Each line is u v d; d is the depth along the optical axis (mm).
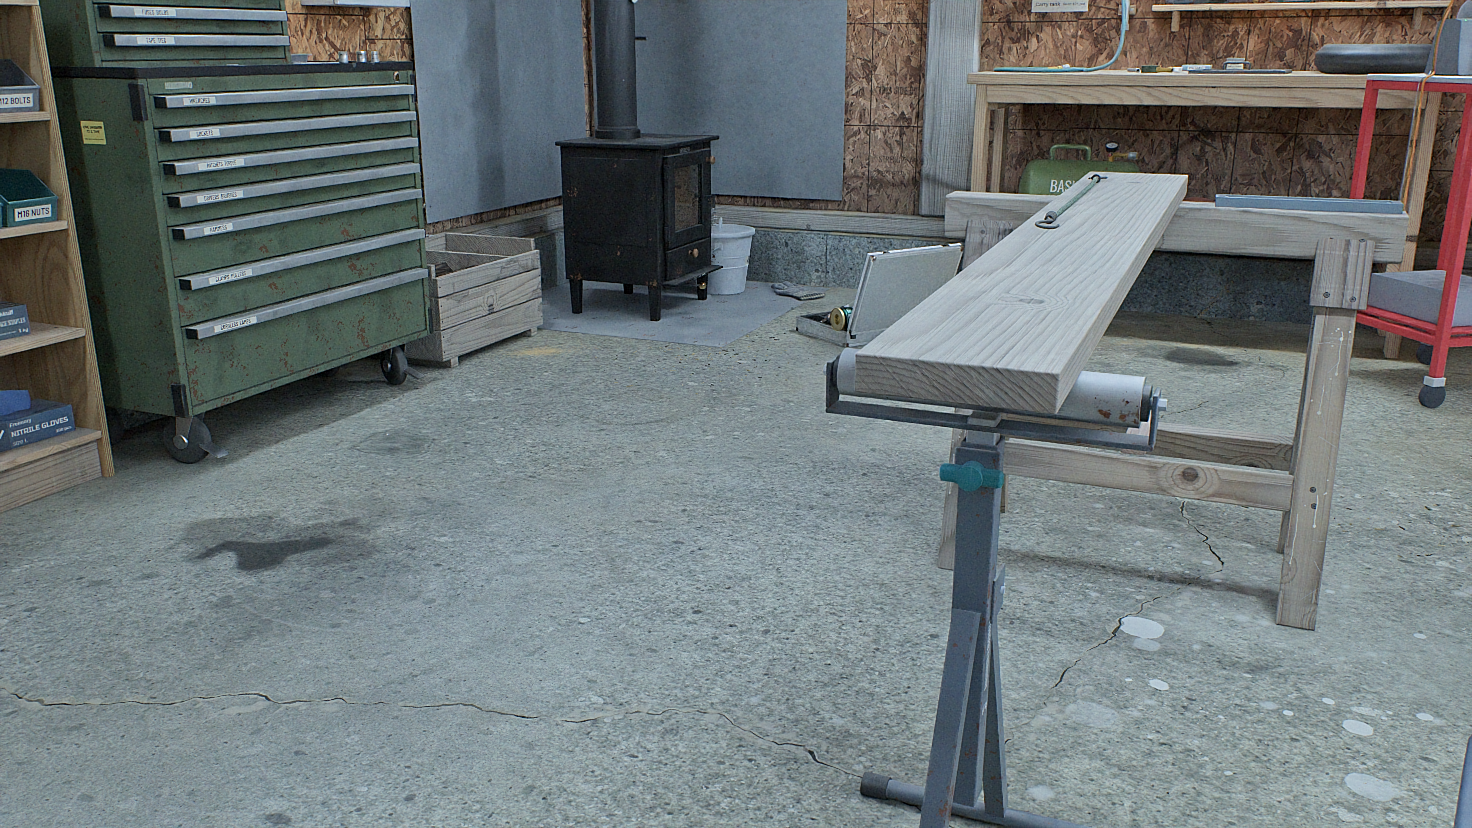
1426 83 3441
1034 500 2810
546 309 4819
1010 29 4799
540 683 2012
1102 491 2866
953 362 1086
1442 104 4295
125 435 3287
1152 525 2664
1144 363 4003
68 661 2088
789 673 2042
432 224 4653
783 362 4024
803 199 5328
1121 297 1455
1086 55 4714
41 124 2738
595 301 4967
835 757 1802
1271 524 2669
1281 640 2153
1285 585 2201
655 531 2635
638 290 5186
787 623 2217
